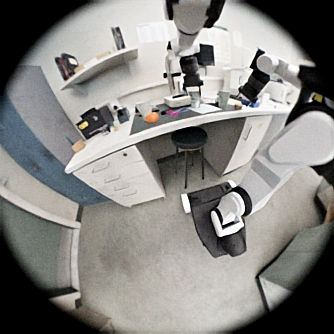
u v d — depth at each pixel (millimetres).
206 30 267
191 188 1038
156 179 746
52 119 370
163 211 919
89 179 479
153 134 381
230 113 377
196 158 1338
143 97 713
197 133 671
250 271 287
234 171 1041
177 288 362
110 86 547
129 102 710
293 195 508
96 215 977
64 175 538
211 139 977
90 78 425
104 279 400
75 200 855
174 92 614
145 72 547
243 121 469
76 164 357
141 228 821
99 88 521
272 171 129
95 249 648
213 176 1074
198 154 1385
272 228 450
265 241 409
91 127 514
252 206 226
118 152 411
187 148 624
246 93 272
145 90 669
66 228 701
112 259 583
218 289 277
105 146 376
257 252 380
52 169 446
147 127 398
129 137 369
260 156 160
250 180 235
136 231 803
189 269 479
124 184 607
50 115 344
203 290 306
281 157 98
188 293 311
